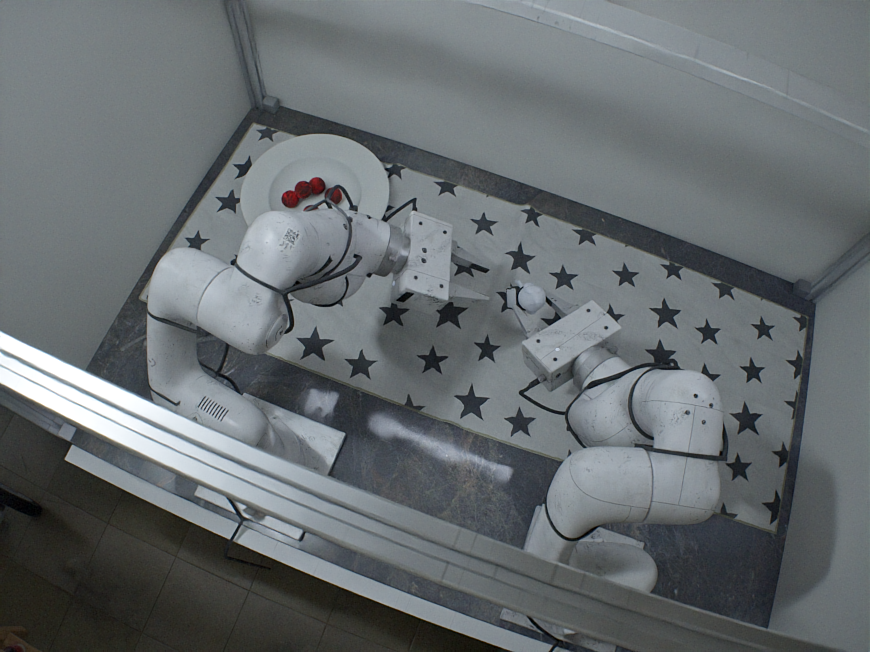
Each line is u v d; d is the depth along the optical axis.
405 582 1.005
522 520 1.058
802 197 1.075
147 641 1.694
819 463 1.045
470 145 1.302
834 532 0.918
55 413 0.334
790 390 1.183
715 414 0.628
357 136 1.375
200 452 0.337
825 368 1.142
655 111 1.046
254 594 1.777
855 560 0.834
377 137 1.377
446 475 1.083
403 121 1.309
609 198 1.288
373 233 0.884
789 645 0.302
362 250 0.883
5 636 1.546
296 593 1.788
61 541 1.791
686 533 1.060
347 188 1.302
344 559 1.015
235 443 0.334
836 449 1.005
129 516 1.842
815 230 1.131
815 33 0.798
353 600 1.790
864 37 0.767
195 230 1.254
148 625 1.714
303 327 1.180
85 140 0.909
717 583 1.025
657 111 1.045
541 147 1.231
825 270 1.212
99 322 1.117
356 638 1.745
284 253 0.663
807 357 1.216
